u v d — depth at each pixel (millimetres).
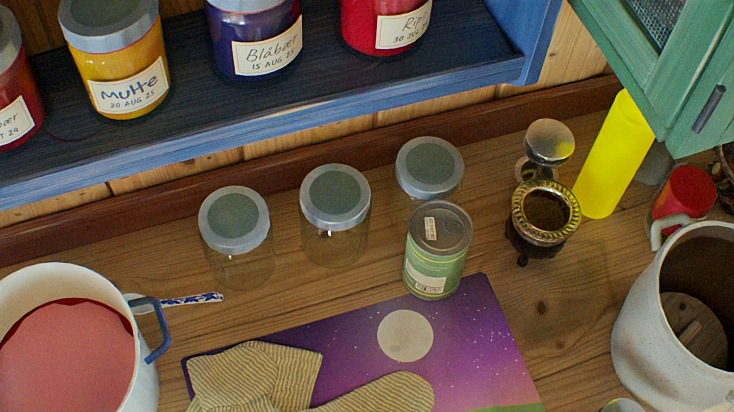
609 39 597
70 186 601
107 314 838
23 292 801
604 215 992
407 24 634
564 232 881
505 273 951
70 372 796
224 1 564
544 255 914
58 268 784
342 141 959
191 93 646
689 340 854
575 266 960
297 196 996
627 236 988
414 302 922
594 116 1094
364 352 885
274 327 898
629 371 835
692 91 515
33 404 771
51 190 596
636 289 824
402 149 907
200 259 940
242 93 648
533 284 944
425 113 990
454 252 834
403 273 929
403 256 957
